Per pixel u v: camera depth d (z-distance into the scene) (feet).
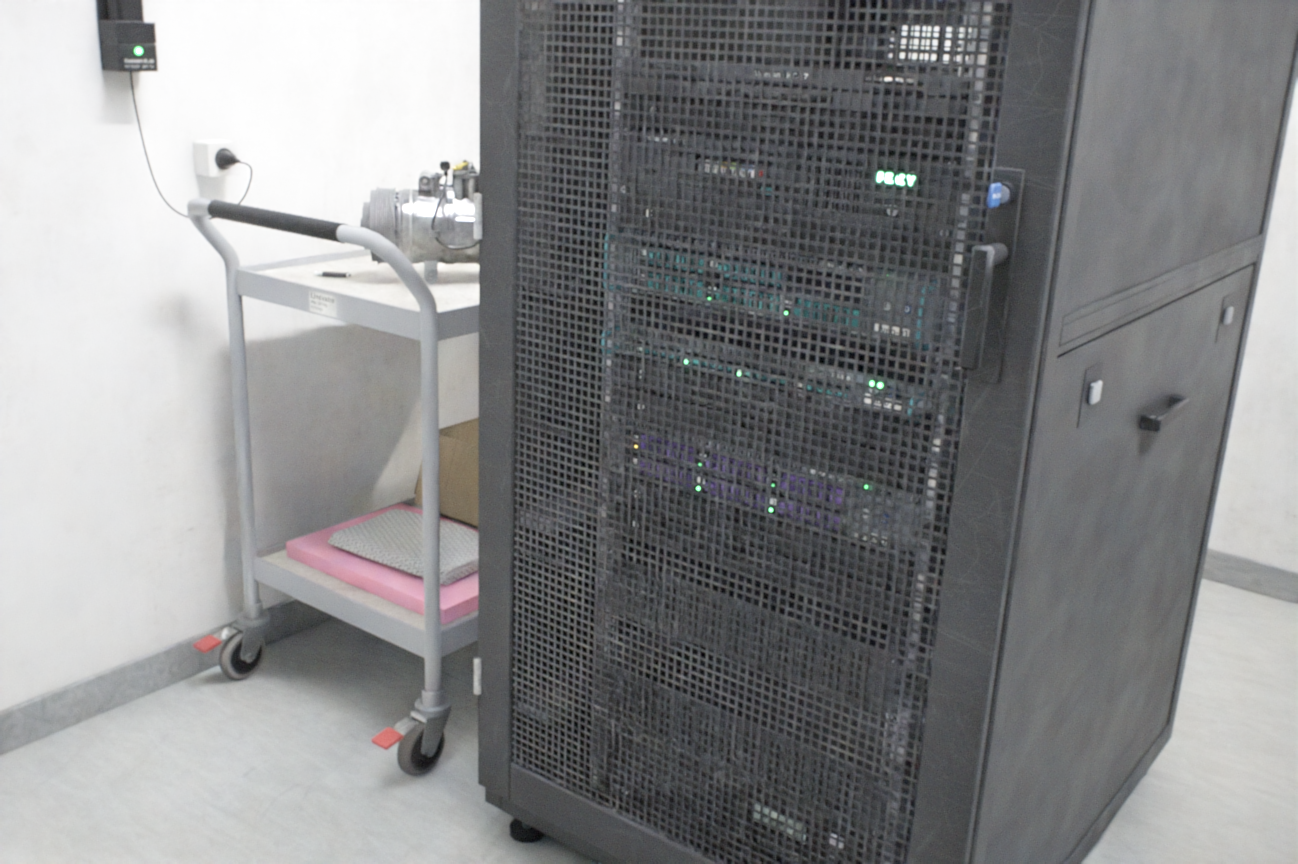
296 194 8.046
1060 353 4.401
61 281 6.939
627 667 6.893
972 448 4.432
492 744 6.404
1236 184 5.911
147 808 6.810
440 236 7.244
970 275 4.135
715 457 5.638
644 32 6.264
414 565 7.646
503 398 5.811
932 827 4.881
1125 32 4.237
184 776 7.107
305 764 7.269
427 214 7.252
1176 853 6.798
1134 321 5.077
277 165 7.885
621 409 5.892
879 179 4.842
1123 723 6.489
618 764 5.901
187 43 7.225
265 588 8.541
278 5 7.643
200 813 6.786
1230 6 5.177
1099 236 4.486
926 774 4.845
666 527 5.403
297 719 7.729
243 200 7.745
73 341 7.070
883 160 4.423
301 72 7.877
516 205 5.514
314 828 6.702
